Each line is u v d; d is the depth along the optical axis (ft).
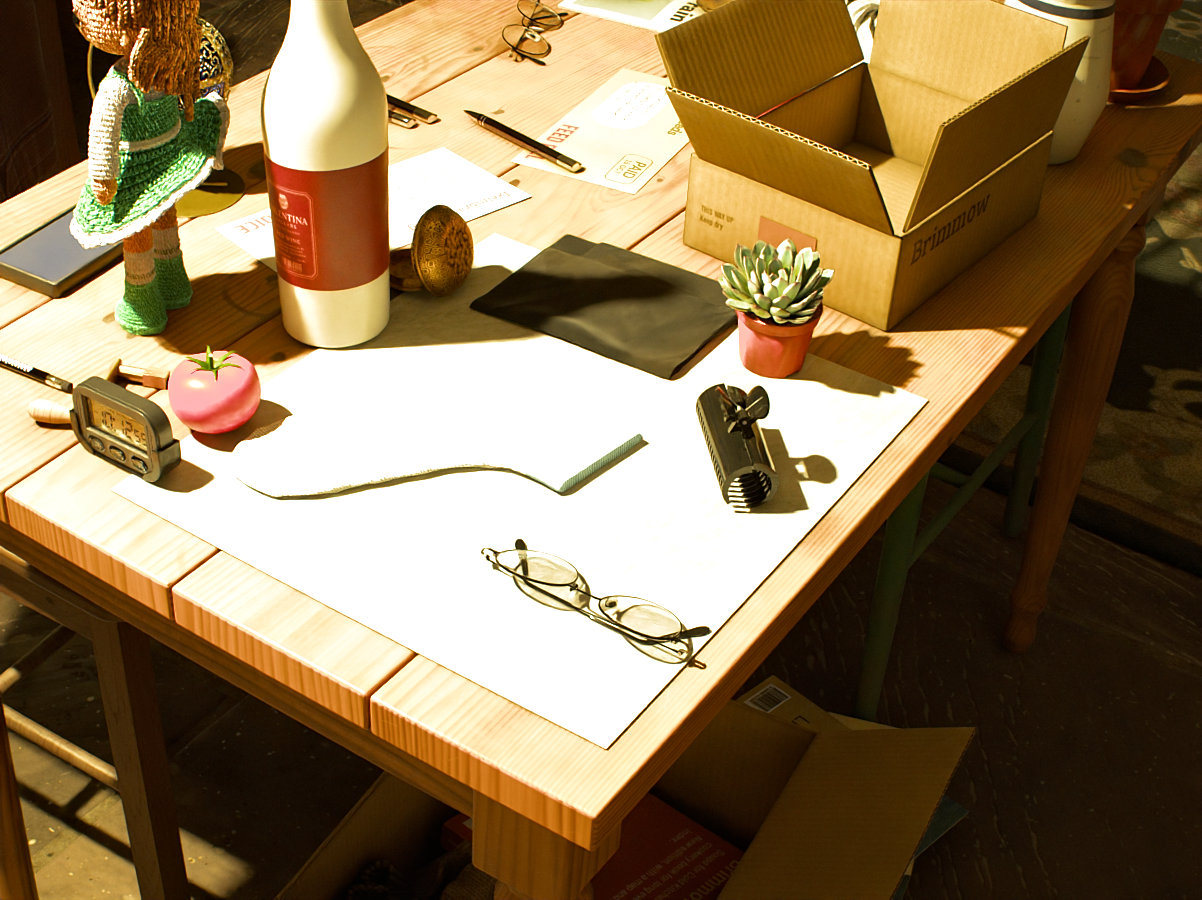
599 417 3.663
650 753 2.943
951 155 3.873
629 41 5.353
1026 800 6.252
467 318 3.993
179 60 3.495
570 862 3.199
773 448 3.658
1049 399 7.022
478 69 5.118
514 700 3.017
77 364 3.766
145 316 3.839
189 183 3.587
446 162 4.614
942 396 3.865
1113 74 5.242
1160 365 8.642
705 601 3.257
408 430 3.586
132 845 5.207
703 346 3.950
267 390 3.719
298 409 3.669
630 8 5.524
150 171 3.594
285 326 3.887
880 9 4.614
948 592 7.184
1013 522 7.450
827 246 4.054
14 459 3.479
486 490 3.486
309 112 3.518
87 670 6.498
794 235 4.098
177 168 3.605
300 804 6.044
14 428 3.564
